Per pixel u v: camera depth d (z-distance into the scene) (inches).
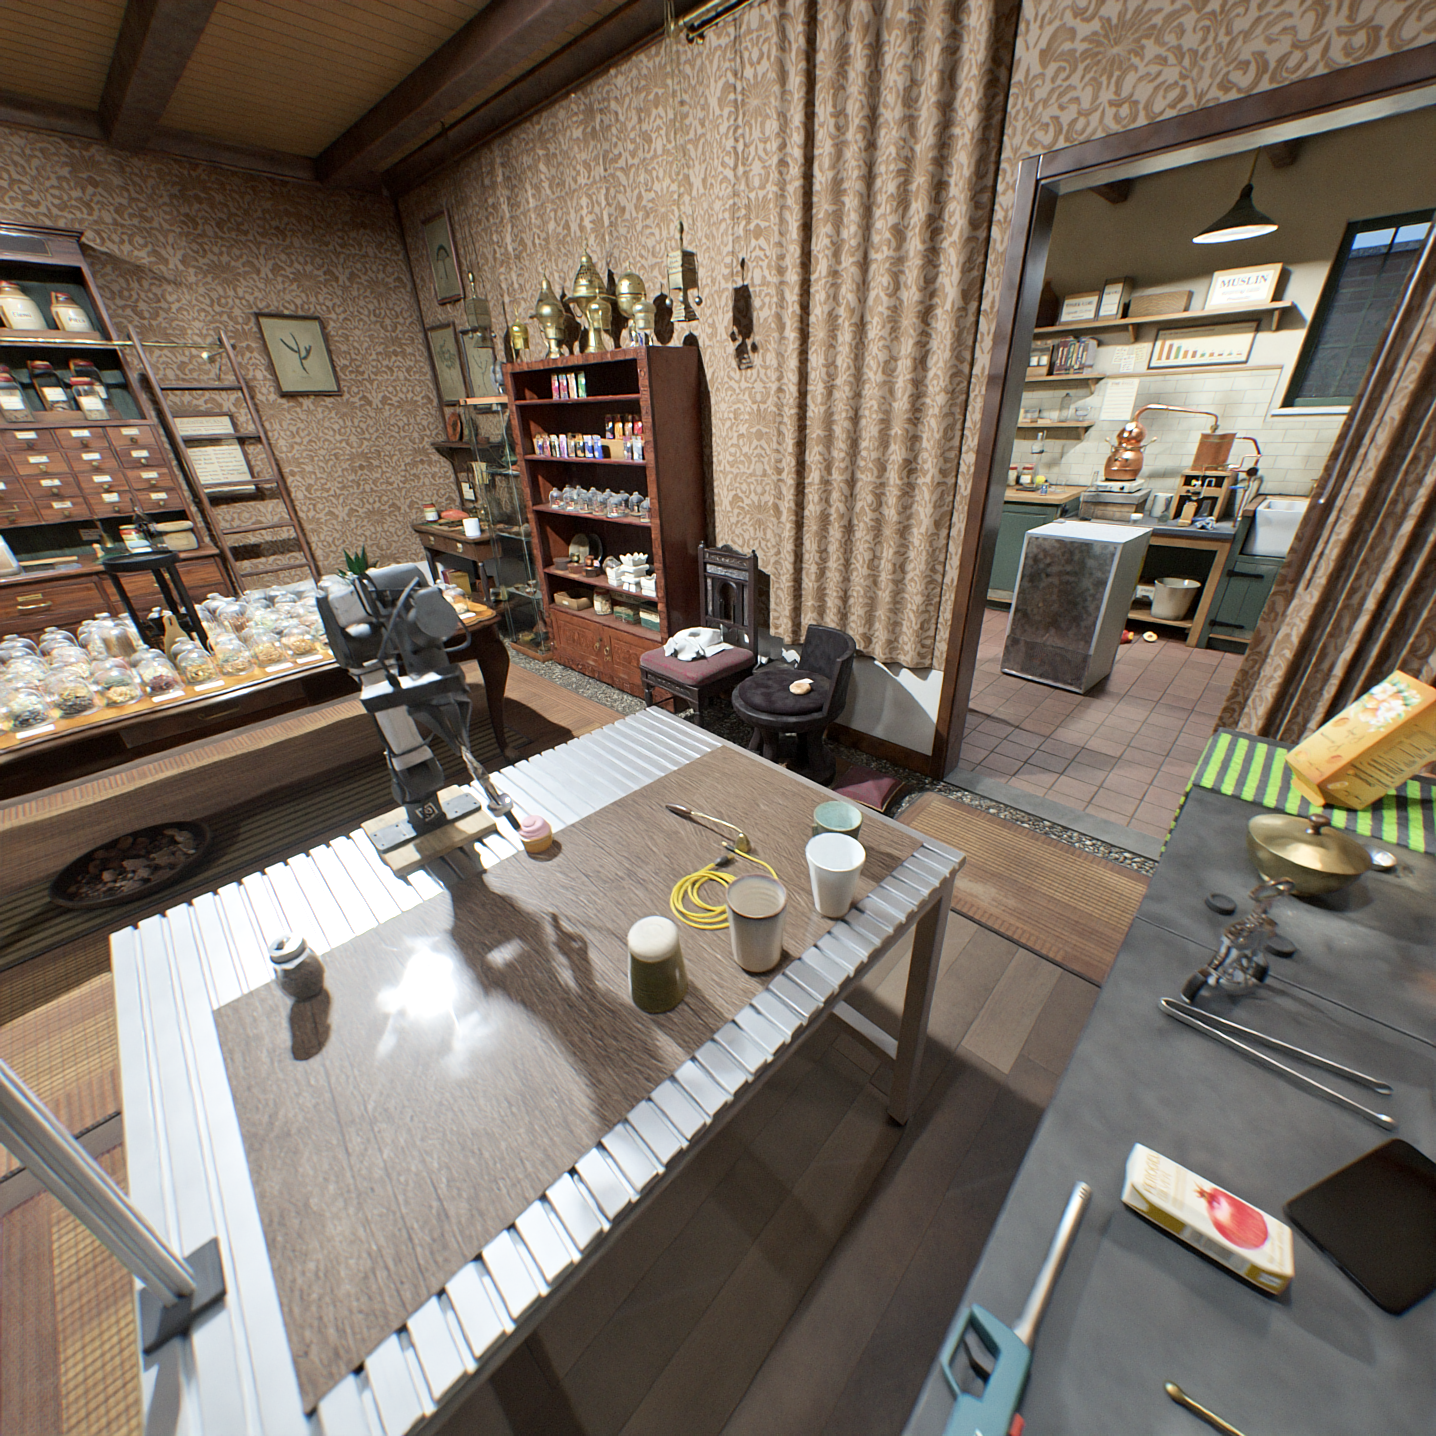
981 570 91.97
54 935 82.59
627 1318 46.06
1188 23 58.89
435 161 142.52
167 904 87.19
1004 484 88.61
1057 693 137.13
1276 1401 17.48
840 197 84.14
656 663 117.52
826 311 90.36
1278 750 47.25
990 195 73.39
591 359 113.03
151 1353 21.69
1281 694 69.69
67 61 105.10
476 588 196.69
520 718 135.44
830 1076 61.65
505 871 43.19
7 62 105.04
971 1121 57.44
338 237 155.69
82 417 130.01
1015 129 70.12
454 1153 26.93
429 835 46.21
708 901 39.84
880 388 88.98
